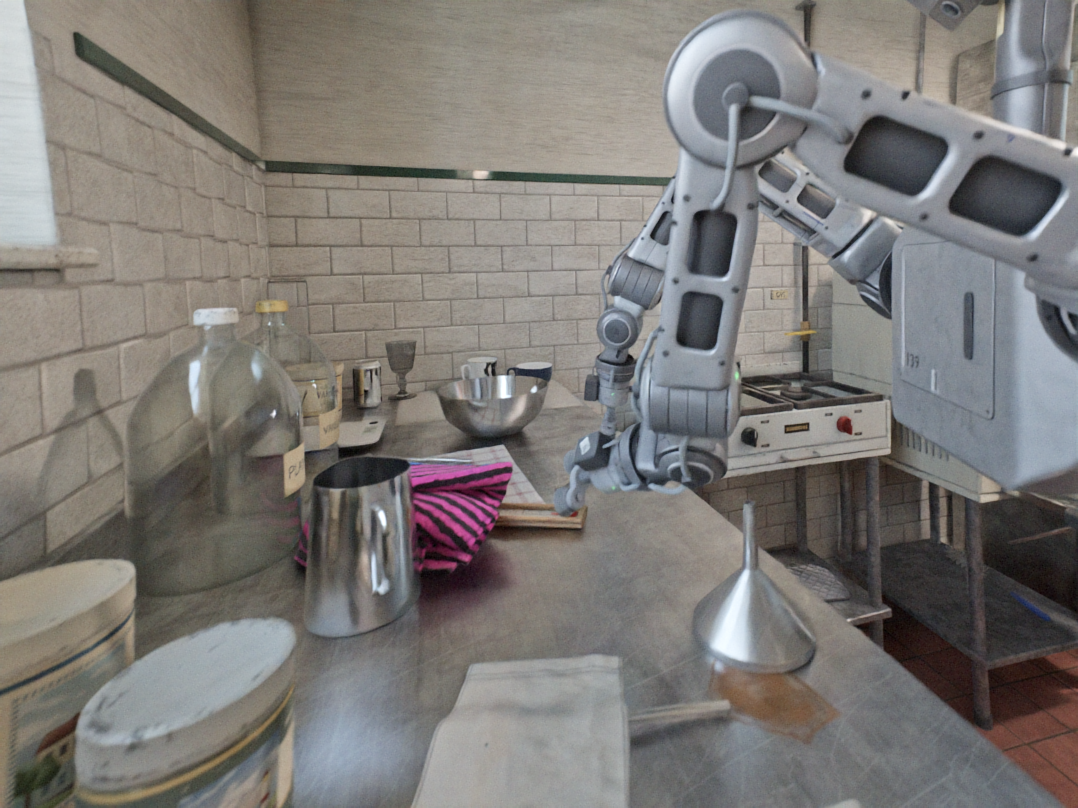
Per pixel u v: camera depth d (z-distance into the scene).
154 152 0.894
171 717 0.318
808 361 2.027
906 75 2.161
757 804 0.383
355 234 1.570
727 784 0.395
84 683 0.399
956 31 2.225
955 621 1.733
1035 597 1.865
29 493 0.609
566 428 1.217
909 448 1.749
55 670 0.386
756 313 1.997
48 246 0.592
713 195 0.405
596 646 0.527
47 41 0.672
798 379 1.967
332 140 1.546
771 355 2.024
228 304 1.177
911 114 0.356
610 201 1.803
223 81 1.237
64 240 0.670
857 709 0.457
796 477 1.963
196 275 1.023
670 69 0.375
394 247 1.604
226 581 0.666
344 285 1.567
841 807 0.371
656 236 0.884
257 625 0.388
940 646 1.921
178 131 0.983
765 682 0.481
